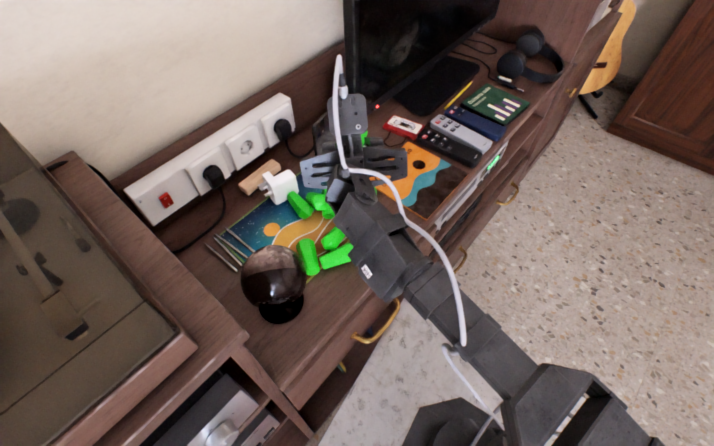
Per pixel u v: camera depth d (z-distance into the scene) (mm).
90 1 534
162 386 378
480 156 909
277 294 616
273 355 647
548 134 1654
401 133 982
